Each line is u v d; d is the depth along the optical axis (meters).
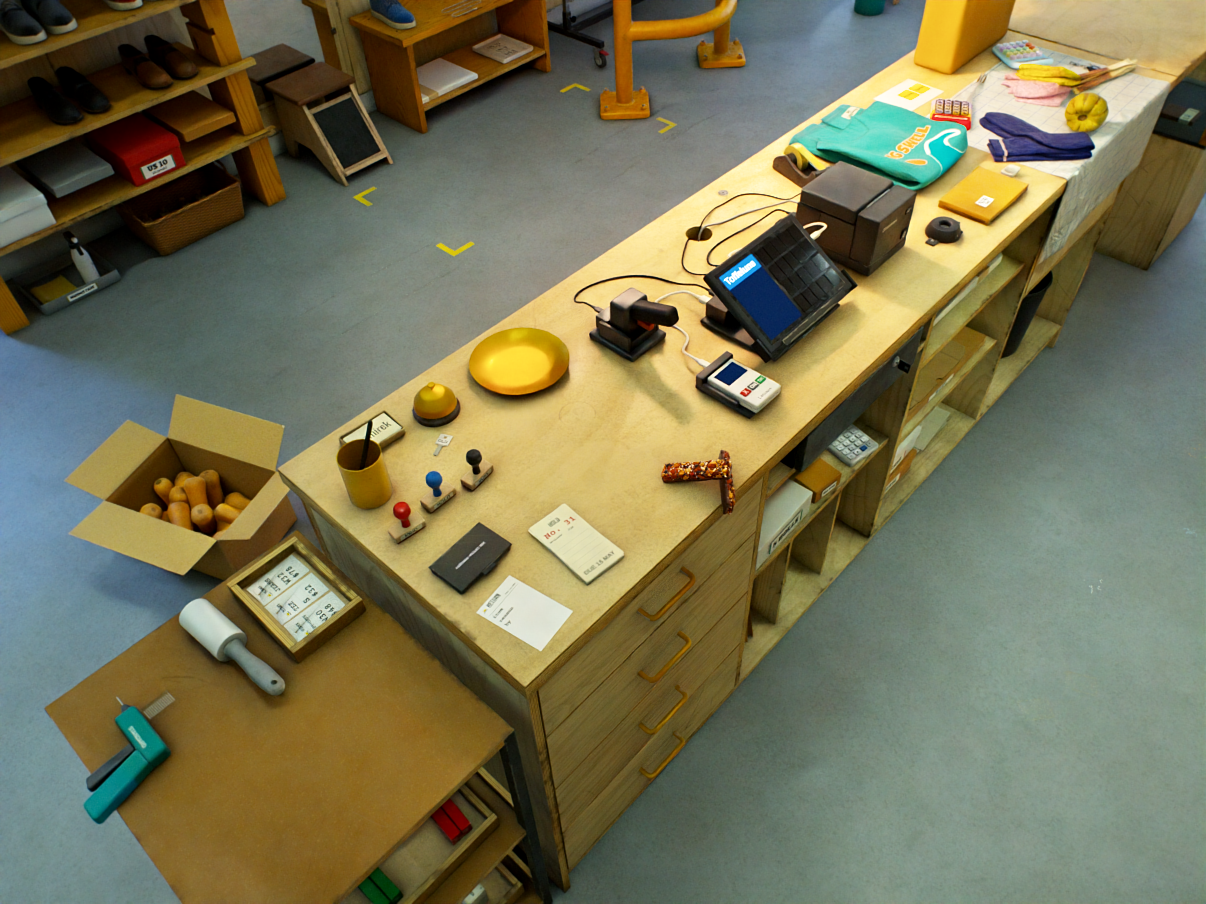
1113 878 1.969
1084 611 2.421
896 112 2.282
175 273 3.596
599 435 1.616
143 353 3.269
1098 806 2.074
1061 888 1.958
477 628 1.354
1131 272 3.403
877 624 2.415
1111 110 2.342
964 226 2.015
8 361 3.263
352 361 3.203
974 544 2.581
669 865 2.017
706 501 1.505
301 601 1.479
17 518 2.761
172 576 2.596
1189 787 2.096
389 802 1.262
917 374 2.063
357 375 3.152
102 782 1.284
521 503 1.515
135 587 2.574
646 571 1.414
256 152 3.736
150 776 1.298
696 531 1.478
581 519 1.477
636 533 1.465
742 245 1.993
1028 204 2.065
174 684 1.397
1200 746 2.161
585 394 1.689
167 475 2.714
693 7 5.190
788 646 2.379
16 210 3.157
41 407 3.093
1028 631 2.386
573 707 1.507
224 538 2.398
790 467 1.745
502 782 1.799
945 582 2.497
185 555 2.367
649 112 4.315
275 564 1.530
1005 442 2.842
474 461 1.506
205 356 3.247
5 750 2.252
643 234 2.034
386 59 4.156
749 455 1.572
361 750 1.315
